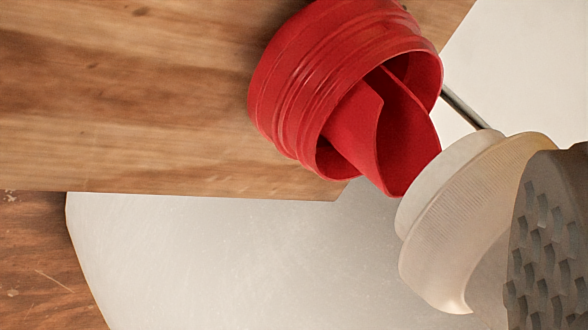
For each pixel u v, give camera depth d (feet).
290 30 1.314
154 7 1.212
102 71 1.225
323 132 1.363
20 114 1.192
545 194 0.374
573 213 0.347
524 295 0.401
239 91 1.386
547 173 0.371
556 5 4.528
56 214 5.876
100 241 5.492
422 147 1.379
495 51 4.662
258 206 5.060
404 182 1.368
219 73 1.343
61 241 6.036
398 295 4.770
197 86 1.333
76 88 1.218
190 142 1.391
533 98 4.561
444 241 1.192
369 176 1.329
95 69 1.217
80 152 1.284
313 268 4.881
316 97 1.297
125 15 1.194
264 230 5.003
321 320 4.784
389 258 4.867
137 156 1.348
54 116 1.224
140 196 5.330
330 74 1.290
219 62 1.330
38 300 6.233
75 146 1.273
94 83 1.229
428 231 1.201
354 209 5.008
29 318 6.285
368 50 1.291
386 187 1.351
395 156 1.390
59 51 1.170
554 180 0.364
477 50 4.706
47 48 1.158
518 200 0.406
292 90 1.310
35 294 6.184
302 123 1.312
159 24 1.232
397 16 1.343
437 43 1.580
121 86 1.257
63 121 1.237
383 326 4.711
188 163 1.414
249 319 4.908
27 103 1.189
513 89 4.610
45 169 1.267
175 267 5.137
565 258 0.355
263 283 4.920
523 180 0.400
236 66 1.353
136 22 1.210
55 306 6.357
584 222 0.342
